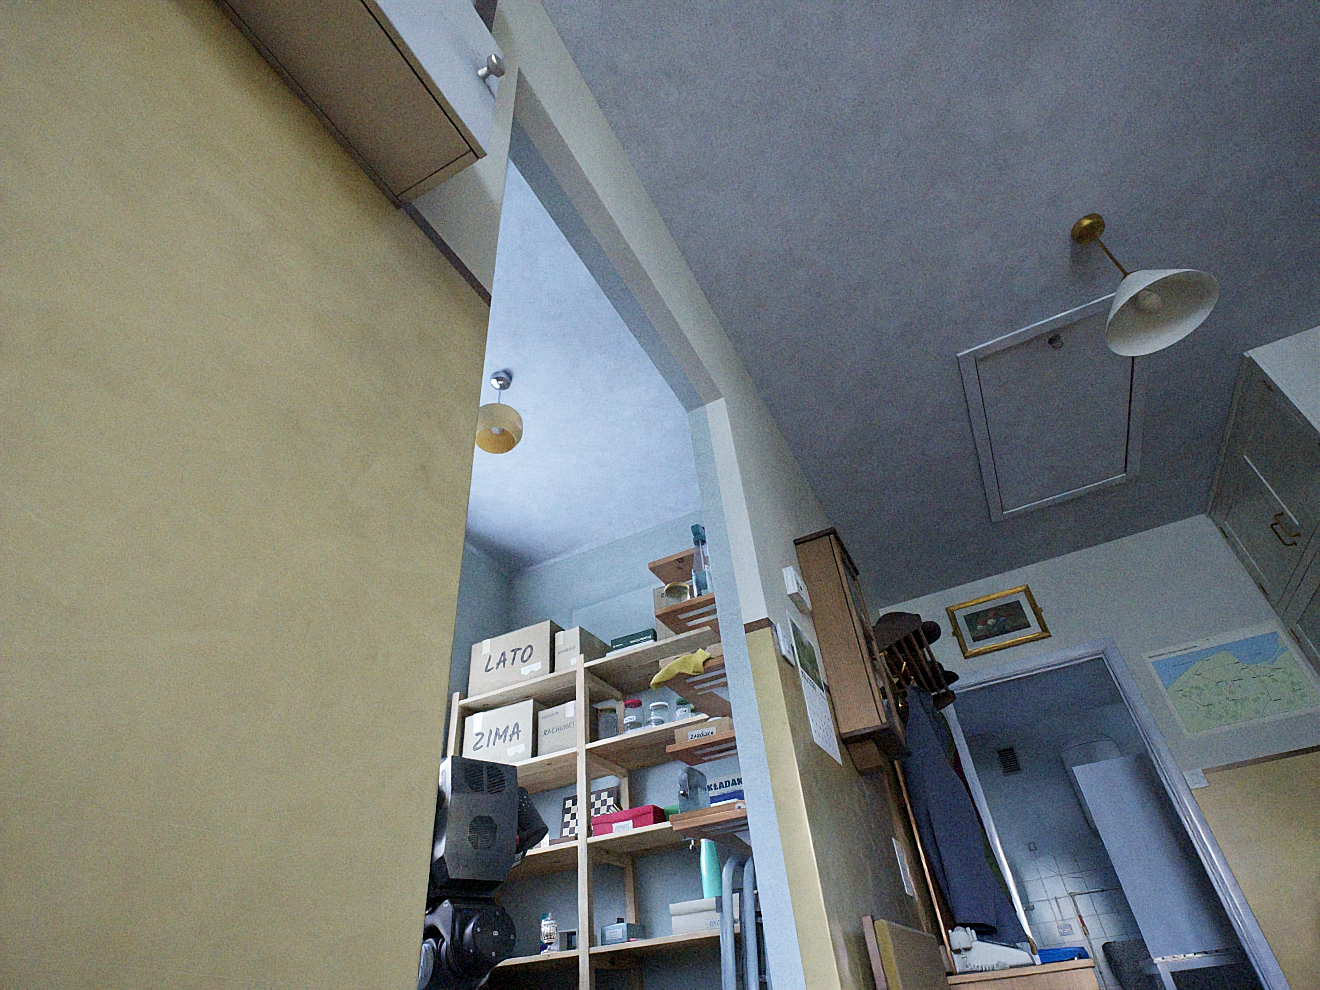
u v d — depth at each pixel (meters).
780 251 2.216
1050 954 3.852
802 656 1.754
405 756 0.476
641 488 3.855
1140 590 3.624
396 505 0.557
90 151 0.412
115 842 0.305
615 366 3.142
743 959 1.457
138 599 0.351
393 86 0.623
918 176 2.050
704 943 2.569
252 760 0.376
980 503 3.426
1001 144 1.990
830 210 2.116
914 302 2.417
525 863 2.993
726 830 1.457
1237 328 2.631
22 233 0.359
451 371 0.704
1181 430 3.098
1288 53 1.840
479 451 3.513
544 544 4.209
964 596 4.037
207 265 0.465
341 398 0.541
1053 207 2.164
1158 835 3.614
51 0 0.420
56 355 0.354
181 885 0.323
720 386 2.017
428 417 0.640
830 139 1.943
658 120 1.866
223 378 0.446
